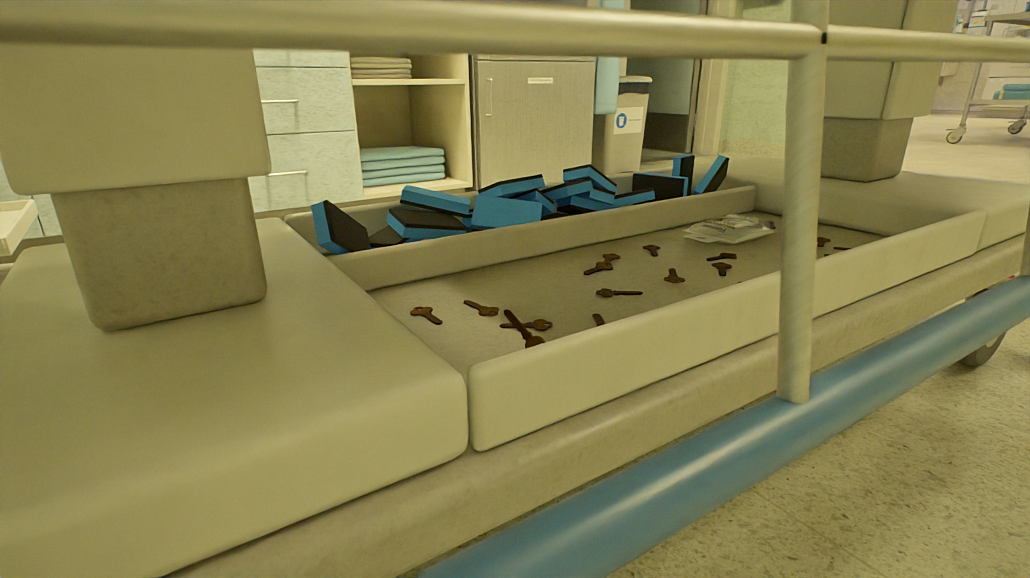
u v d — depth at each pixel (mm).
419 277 695
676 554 625
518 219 814
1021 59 335
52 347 385
